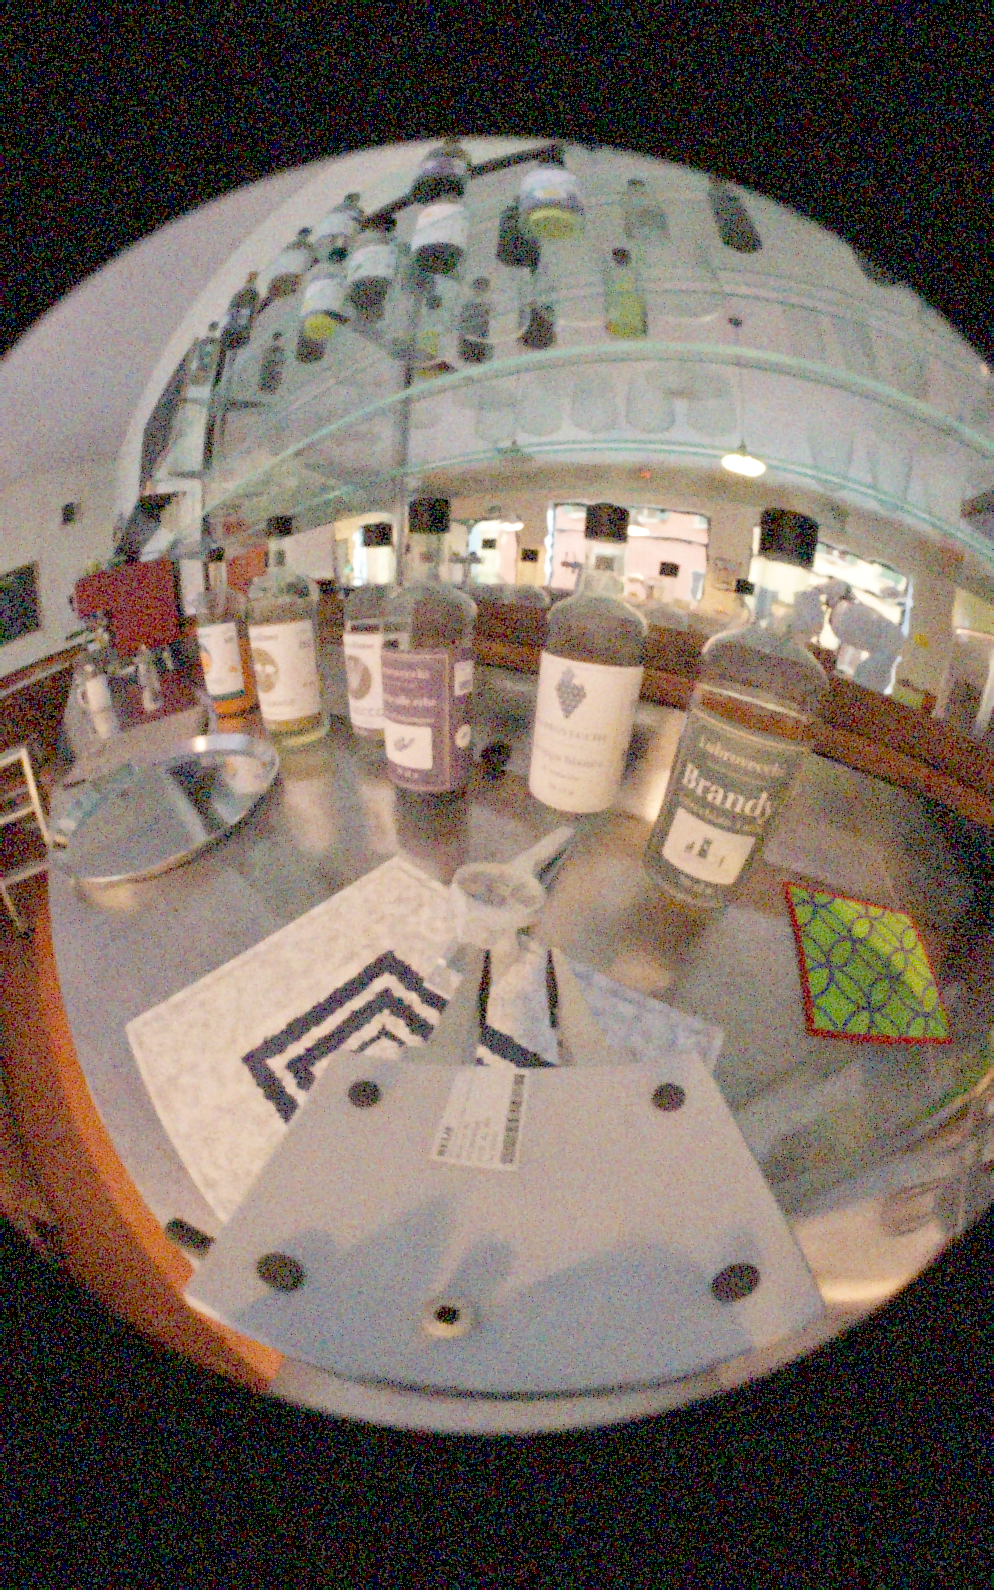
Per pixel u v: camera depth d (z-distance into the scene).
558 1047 0.103
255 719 0.553
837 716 0.309
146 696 0.722
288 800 0.355
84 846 0.246
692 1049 0.157
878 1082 0.103
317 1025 0.165
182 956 0.185
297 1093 0.129
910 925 0.201
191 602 1.065
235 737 0.449
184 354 0.559
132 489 1.428
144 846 0.265
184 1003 0.154
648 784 0.418
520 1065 0.156
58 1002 0.629
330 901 0.244
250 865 0.270
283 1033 0.156
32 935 0.786
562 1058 0.092
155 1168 0.068
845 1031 0.142
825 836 0.333
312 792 0.371
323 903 0.241
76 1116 0.347
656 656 0.409
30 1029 0.468
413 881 0.268
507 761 0.424
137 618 1.049
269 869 0.269
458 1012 0.101
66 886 0.201
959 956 0.153
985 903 0.191
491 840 0.321
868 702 0.280
